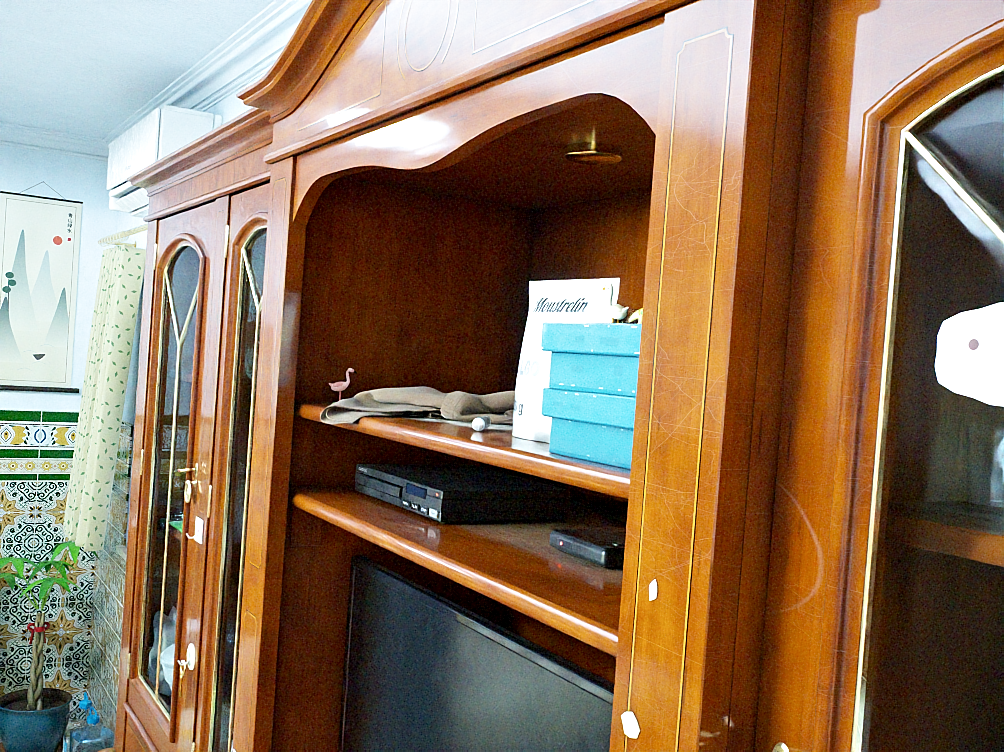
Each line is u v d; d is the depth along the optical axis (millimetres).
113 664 4298
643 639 698
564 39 803
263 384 1419
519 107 883
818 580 633
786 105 655
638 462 712
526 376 1062
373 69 1145
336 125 1220
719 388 647
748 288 648
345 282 1488
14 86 3710
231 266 1717
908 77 584
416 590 1326
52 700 4460
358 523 1209
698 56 680
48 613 4690
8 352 4544
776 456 669
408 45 1069
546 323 903
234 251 1715
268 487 1380
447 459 1594
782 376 667
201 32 2885
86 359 4262
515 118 894
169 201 2143
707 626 647
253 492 1432
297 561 1474
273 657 1390
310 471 1476
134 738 2192
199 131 3261
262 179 1593
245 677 1423
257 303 1632
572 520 1331
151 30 2901
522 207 1639
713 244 659
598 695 986
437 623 1277
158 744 2014
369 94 1151
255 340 1625
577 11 804
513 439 1041
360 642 1473
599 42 787
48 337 4626
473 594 1633
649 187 1374
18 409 4579
